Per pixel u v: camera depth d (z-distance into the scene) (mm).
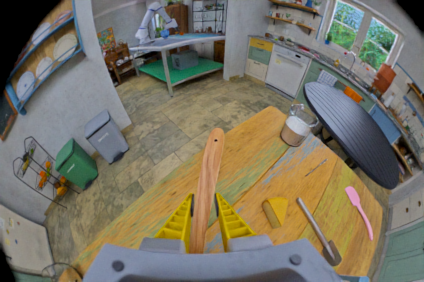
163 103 1758
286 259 51
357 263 243
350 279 136
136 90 2024
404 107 601
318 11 716
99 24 1497
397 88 628
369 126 765
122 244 255
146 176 1179
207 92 1930
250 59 1915
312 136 487
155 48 1188
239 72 2198
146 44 1356
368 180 1344
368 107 1023
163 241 66
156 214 307
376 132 748
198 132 1481
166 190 341
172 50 2795
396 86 626
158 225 295
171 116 1606
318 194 362
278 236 301
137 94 1936
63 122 636
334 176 399
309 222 319
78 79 544
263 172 387
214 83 2107
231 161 398
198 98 1832
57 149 687
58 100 461
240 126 473
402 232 596
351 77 1161
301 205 330
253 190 358
